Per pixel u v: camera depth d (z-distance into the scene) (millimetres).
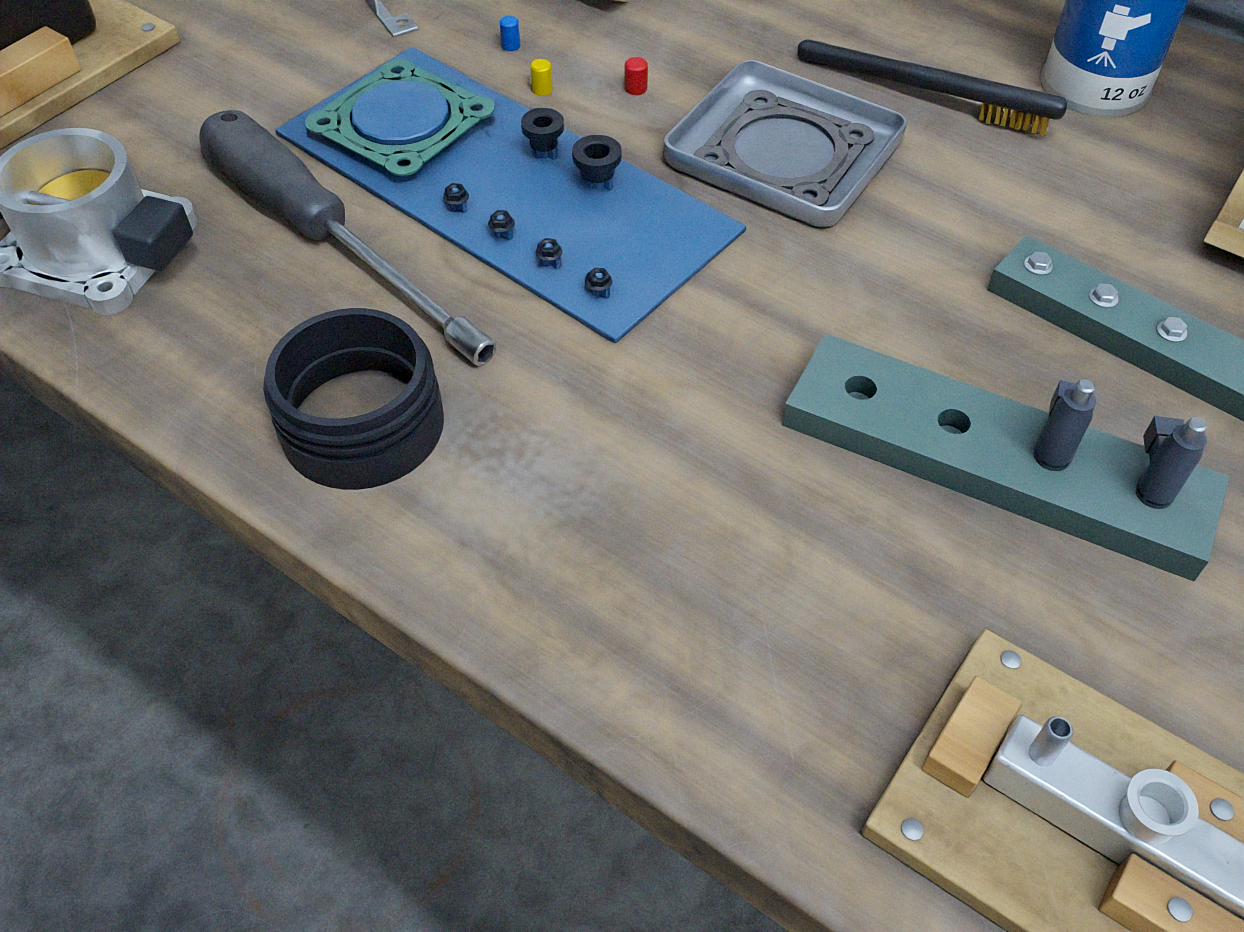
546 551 505
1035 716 447
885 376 547
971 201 647
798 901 417
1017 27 751
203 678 1434
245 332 583
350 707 1412
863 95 706
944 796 427
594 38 741
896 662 474
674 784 442
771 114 685
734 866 428
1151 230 633
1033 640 480
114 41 715
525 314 592
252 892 1278
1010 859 413
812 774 444
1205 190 654
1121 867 402
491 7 762
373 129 658
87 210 567
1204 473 513
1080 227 635
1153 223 637
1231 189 655
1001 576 499
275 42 736
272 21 751
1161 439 494
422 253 619
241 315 591
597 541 508
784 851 426
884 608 489
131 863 1296
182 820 1326
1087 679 469
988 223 636
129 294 593
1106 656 476
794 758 448
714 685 467
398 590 493
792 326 588
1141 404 558
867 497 524
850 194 627
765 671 471
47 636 1468
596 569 500
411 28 743
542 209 635
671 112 695
